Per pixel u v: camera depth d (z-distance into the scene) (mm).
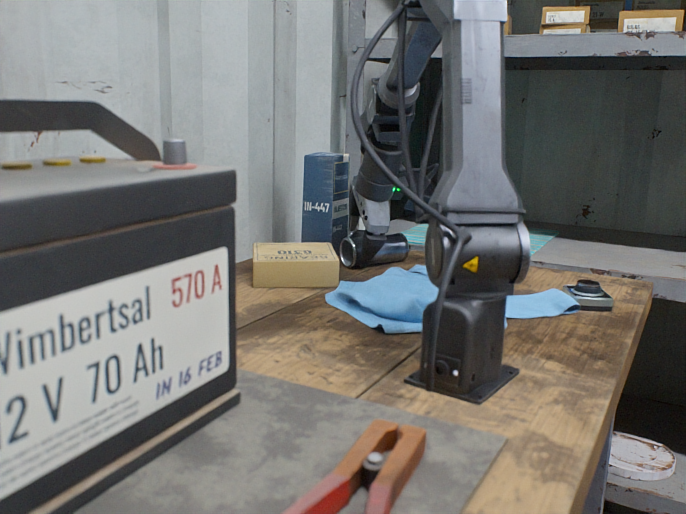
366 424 542
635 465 1180
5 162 487
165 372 487
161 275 471
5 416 370
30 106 463
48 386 394
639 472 1161
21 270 368
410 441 479
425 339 613
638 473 1162
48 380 393
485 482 470
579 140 1501
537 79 1497
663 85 1381
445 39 629
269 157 1135
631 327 812
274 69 1156
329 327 784
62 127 489
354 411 564
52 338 392
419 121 1587
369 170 976
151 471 466
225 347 552
